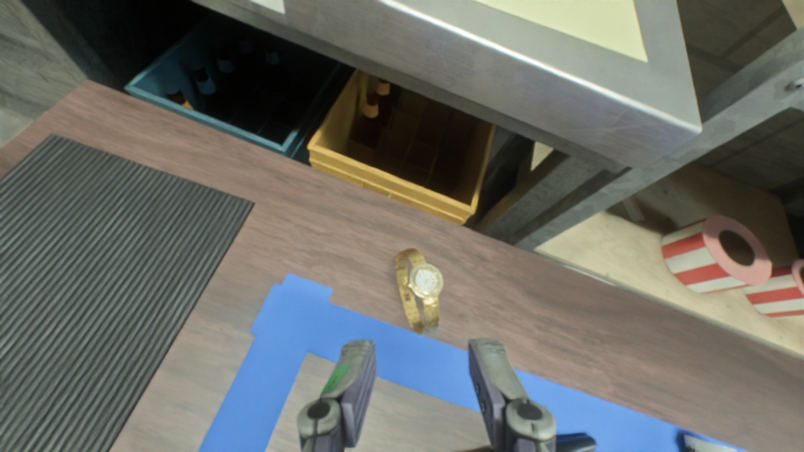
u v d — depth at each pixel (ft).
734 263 1.775
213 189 0.809
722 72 1.979
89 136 0.815
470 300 0.826
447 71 0.807
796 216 2.699
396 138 2.430
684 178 2.412
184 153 0.847
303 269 0.776
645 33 0.877
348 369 0.324
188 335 0.669
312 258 0.792
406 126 2.617
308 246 0.803
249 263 0.757
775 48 0.796
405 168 2.326
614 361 0.831
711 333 0.928
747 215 2.370
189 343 0.663
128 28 1.784
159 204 0.765
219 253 0.744
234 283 0.731
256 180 0.854
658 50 0.850
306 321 0.725
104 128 0.833
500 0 0.794
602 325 0.870
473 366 0.341
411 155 2.548
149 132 0.853
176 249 0.729
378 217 0.878
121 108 0.868
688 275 1.911
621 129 0.787
